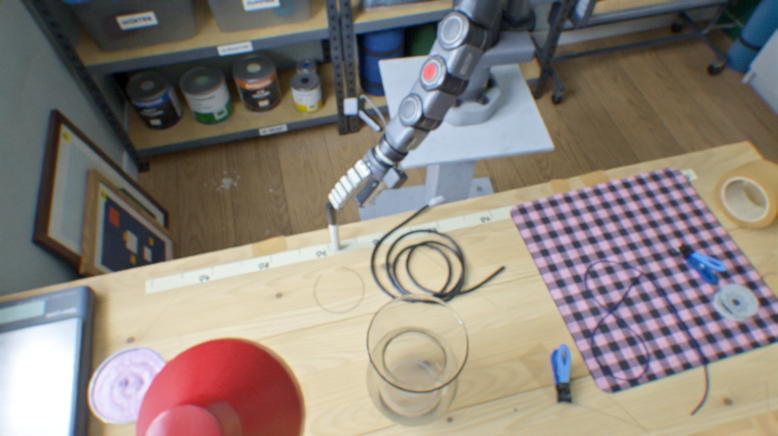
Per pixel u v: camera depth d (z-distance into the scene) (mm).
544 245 903
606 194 961
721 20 2369
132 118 1939
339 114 1949
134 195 1657
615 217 934
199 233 1802
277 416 397
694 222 927
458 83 662
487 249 901
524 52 1041
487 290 859
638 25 2356
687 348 801
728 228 922
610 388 768
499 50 1035
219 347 419
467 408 756
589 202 952
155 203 1767
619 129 2057
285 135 2048
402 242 910
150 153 1884
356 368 789
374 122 746
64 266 1285
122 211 1516
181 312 840
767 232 918
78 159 1418
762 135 2036
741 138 2028
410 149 720
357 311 840
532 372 785
